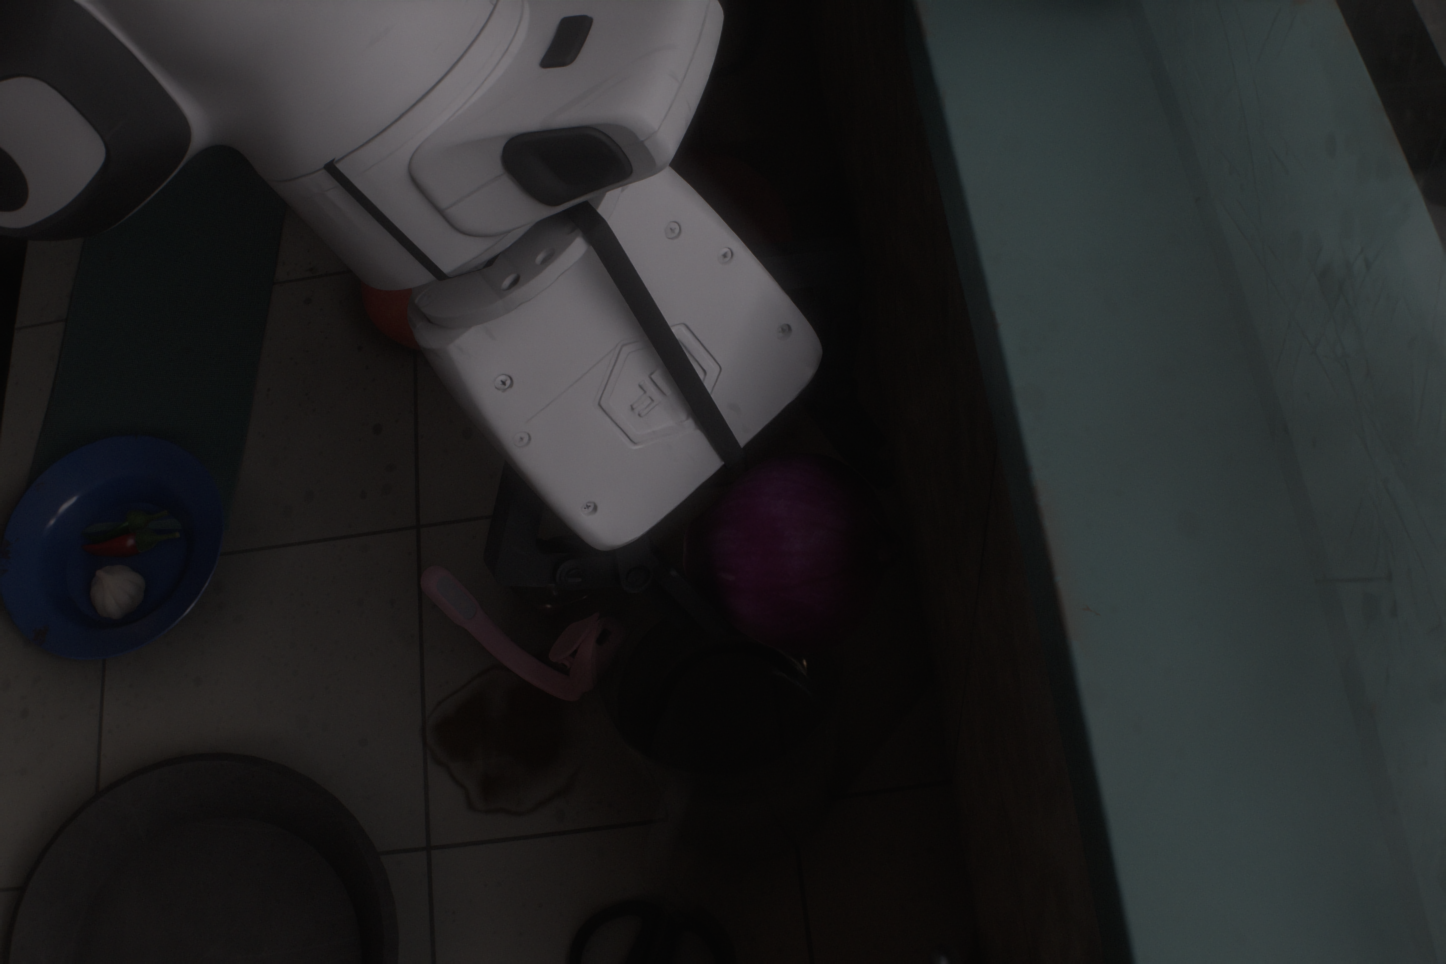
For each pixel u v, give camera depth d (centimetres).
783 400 51.5
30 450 101.8
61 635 92.2
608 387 48.5
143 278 107.2
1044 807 53.3
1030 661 52.5
